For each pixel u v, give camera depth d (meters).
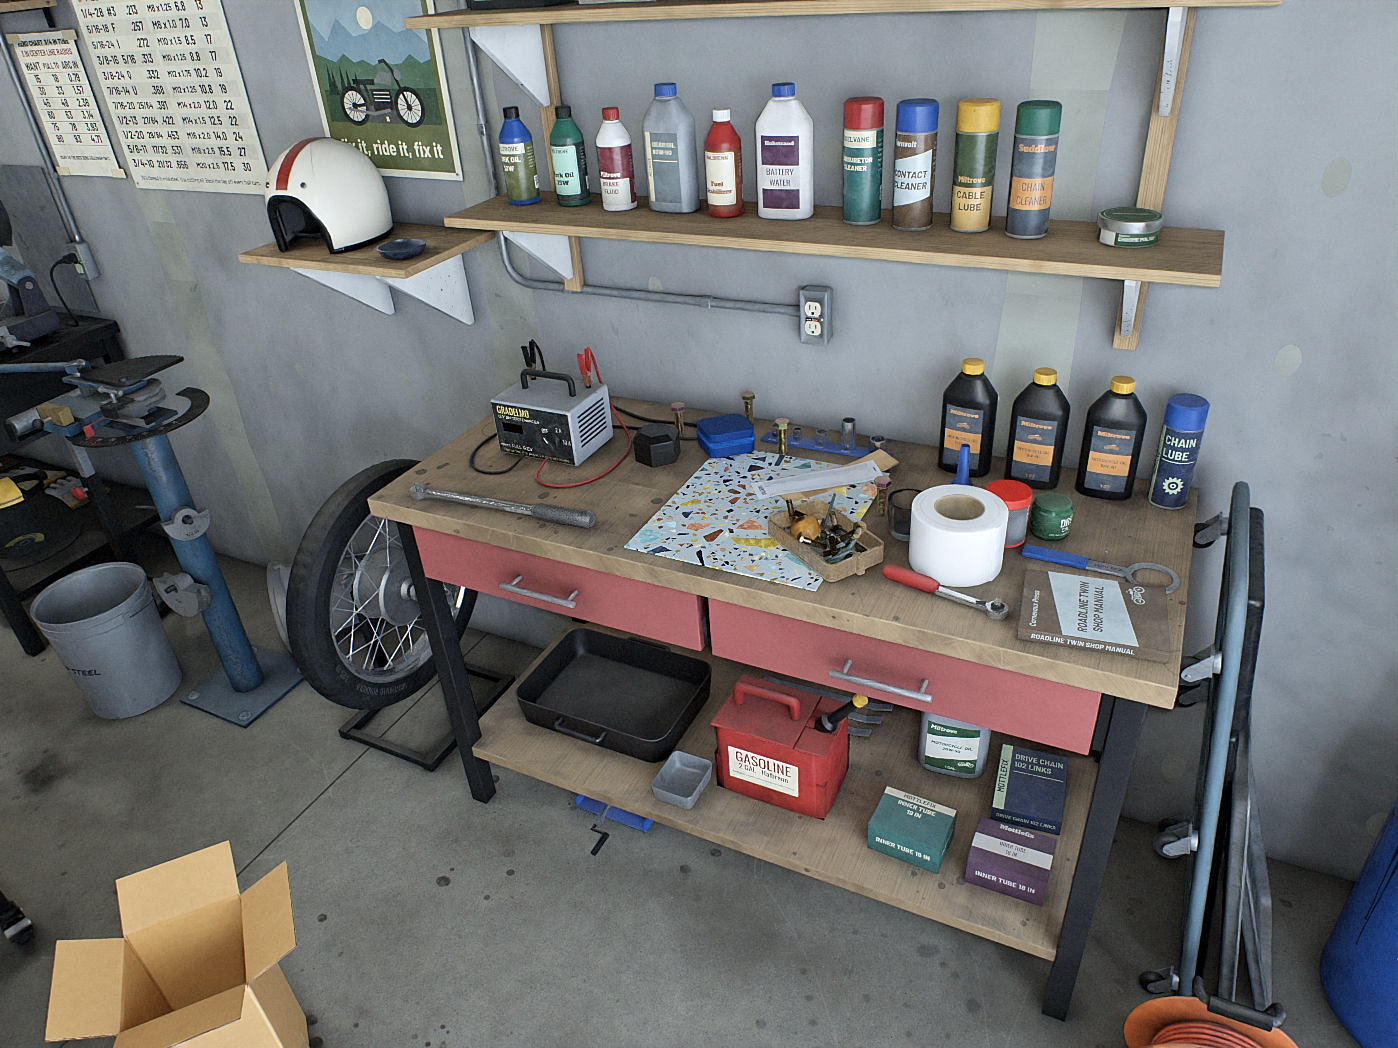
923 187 1.558
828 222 1.677
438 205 2.220
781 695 2.002
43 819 2.425
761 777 2.038
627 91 1.868
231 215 2.551
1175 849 1.584
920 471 1.869
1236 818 1.521
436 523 1.856
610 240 2.059
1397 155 1.376
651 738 2.263
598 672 2.478
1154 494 1.701
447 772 2.486
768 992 1.915
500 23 1.623
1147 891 2.052
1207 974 1.881
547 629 2.840
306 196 2.012
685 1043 1.836
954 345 1.833
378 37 2.052
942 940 1.987
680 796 2.053
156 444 2.372
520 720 2.349
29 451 3.767
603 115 1.766
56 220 2.904
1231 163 1.477
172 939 1.690
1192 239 1.472
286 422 2.903
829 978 1.932
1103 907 2.027
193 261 2.718
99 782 2.527
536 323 2.268
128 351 3.096
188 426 3.157
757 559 1.640
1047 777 2.037
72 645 2.576
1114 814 1.508
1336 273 1.487
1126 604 1.441
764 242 1.611
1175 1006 1.566
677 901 2.111
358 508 2.241
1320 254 1.484
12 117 2.761
